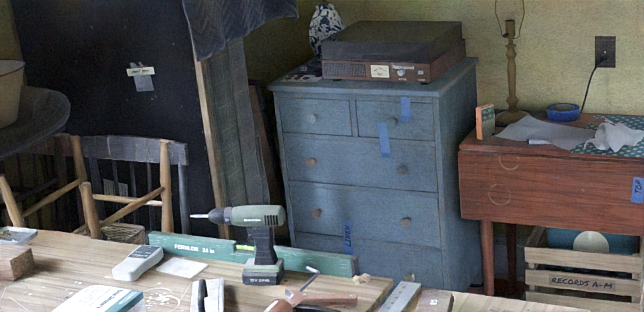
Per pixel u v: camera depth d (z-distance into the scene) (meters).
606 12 3.296
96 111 3.418
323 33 3.521
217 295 2.156
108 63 3.316
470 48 3.565
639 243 3.311
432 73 3.167
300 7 3.829
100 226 2.768
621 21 3.283
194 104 3.212
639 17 3.252
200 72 3.159
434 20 3.590
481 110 3.176
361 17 3.722
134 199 3.098
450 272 3.390
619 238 3.332
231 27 3.234
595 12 3.312
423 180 3.284
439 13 3.572
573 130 3.199
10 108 3.068
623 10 3.268
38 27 3.404
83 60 3.363
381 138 3.300
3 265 2.378
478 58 3.485
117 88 3.337
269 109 4.068
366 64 3.259
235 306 2.144
